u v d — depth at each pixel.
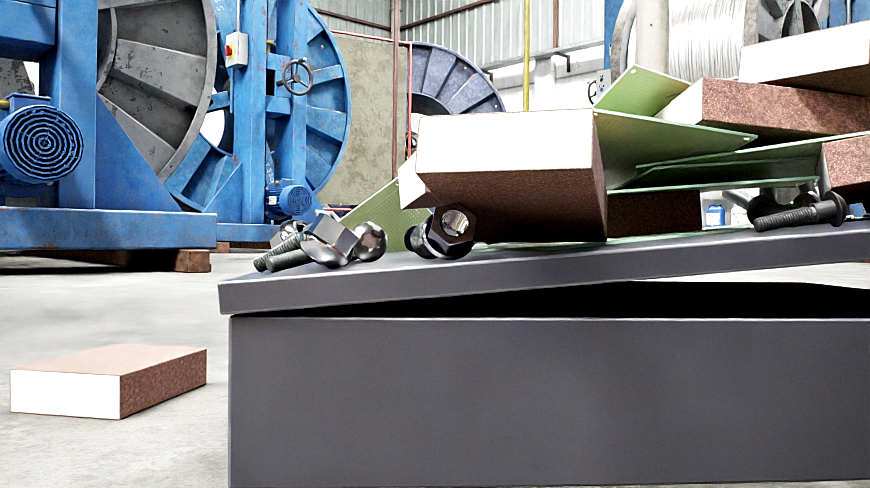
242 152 4.081
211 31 2.454
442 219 0.313
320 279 0.285
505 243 0.554
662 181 0.442
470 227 0.312
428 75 7.811
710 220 7.967
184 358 0.457
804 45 0.388
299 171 4.218
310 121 4.753
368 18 13.116
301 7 4.206
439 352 0.291
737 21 3.935
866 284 1.737
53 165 1.609
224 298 0.282
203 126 10.634
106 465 0.313
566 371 0.295
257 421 0.286
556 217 0.326
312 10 4.734
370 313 0.556
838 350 0.303
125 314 0.895
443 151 0.285
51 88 1.817
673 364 0.298
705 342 0.299
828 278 2.004
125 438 0.355
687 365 0.298
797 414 0.302
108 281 1.492
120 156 1.961
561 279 0.292
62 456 0.324
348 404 0.289
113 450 0.335
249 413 0.286
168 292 1.238
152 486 0.288
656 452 0.298
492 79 11.294
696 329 0.299
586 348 0.295
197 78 2.436
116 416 0.389
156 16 2.389
